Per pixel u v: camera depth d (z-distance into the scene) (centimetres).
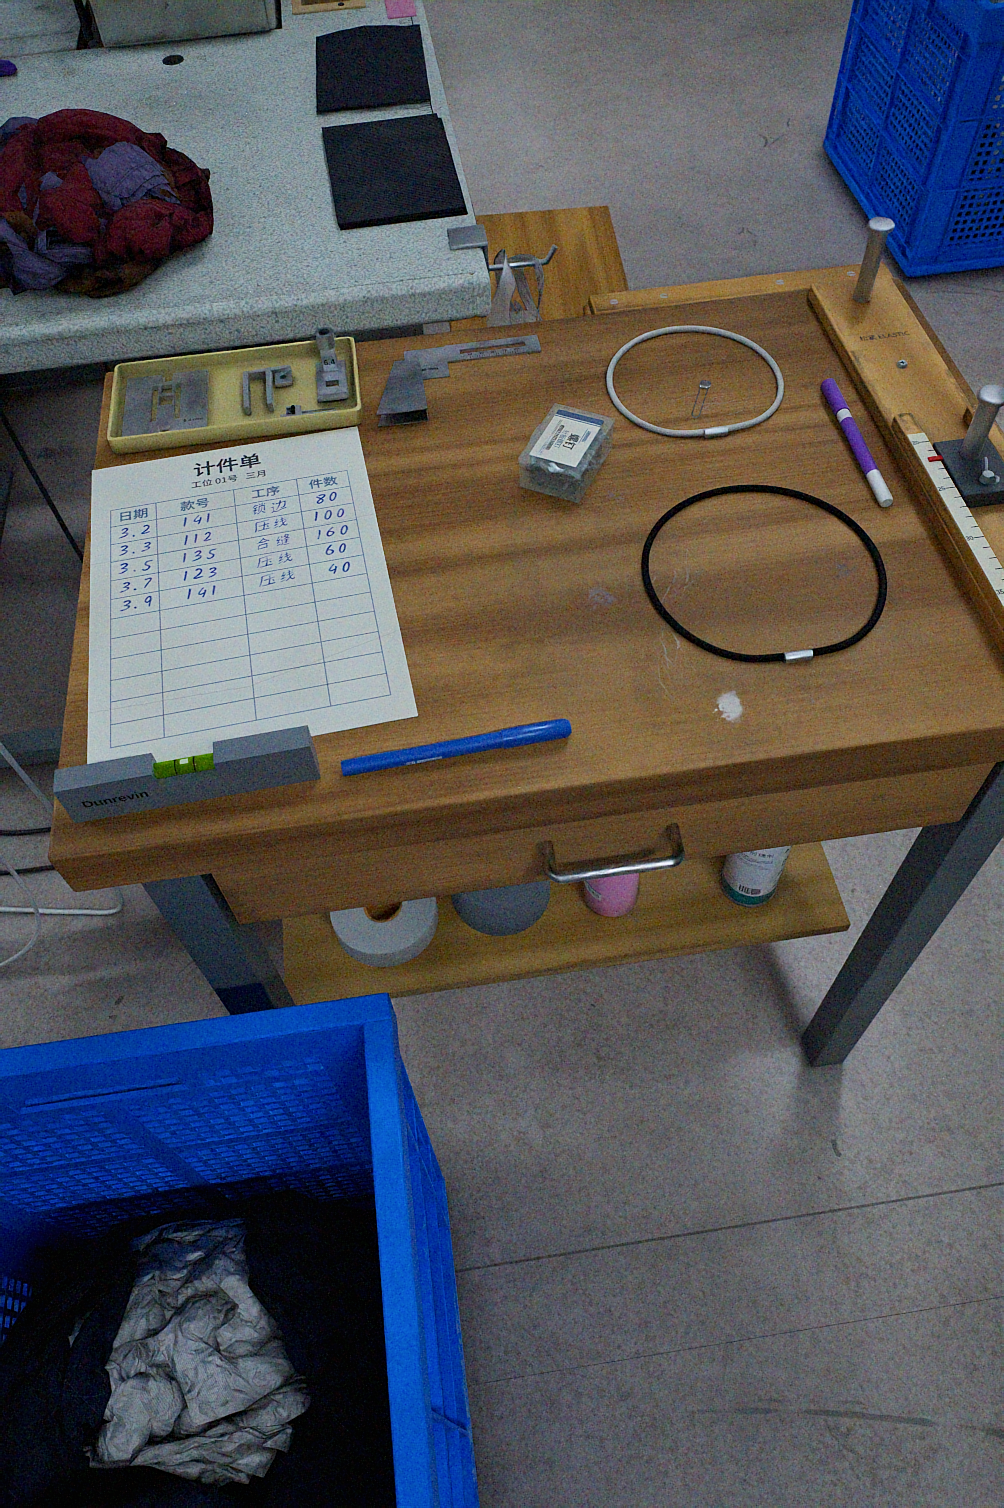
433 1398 78.2
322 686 68.9
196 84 115.3
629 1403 108.5
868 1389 108.4
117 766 61.7
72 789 61.0
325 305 91.8
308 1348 82.2
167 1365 78.0
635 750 65.2
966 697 66.5
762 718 66.2
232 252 95.7
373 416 84.7
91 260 90.0
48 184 89.6
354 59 116.3
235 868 66.2
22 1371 79.9
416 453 81.9
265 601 73.5
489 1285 115.3
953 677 67.4
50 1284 89.8
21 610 175.9
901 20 208.8
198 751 66.3
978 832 81.3
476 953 118.2
